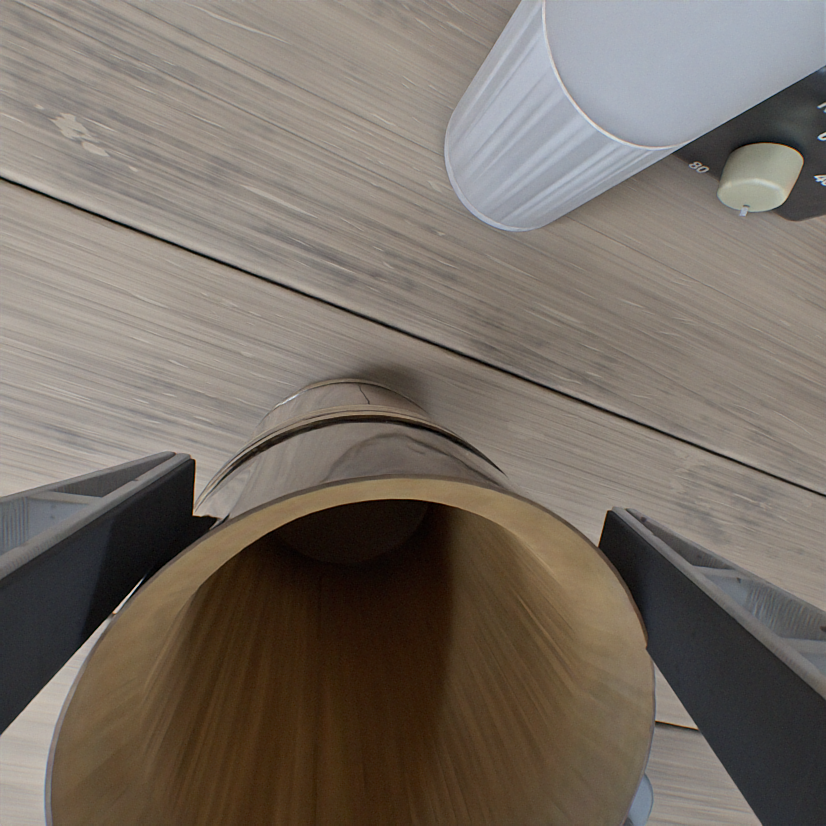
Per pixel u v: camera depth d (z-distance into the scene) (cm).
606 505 21.3
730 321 21.3
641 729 6.6
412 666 11.5
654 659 6.1
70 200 15.5
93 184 15.5
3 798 17.4
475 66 17.6
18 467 16.1
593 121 10.4
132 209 15.8
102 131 15.4
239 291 16.9
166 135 15.8
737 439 22.3
